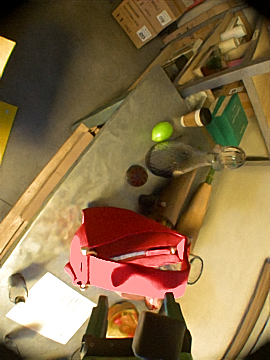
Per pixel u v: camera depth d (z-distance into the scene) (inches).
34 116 44.75
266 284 21.08
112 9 55.23
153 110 24.33
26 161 44.42
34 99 44.37
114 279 10.78
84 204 19.28
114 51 57.10
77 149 40.99
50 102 46.82
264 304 21.84
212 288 25.72
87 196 19.43
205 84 24.92
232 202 32.38
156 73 24.29
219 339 20.79
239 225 29.03
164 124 22.88
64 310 18.38
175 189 24.08
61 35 46.61
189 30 57.47
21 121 43.02
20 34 40.30
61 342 18.18
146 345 3.29
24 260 15.94
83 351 5.49
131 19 53.68
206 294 25.70
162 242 16.43
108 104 34.76
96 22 52.39
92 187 19.71
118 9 52.47
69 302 18.70
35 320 16.52
